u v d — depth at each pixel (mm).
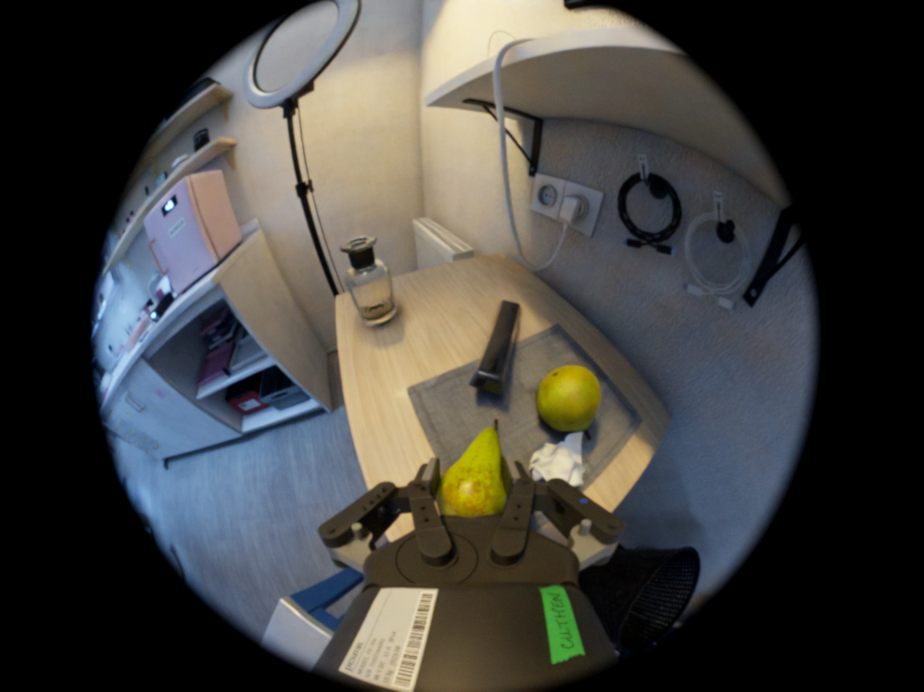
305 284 861
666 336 195
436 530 57
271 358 553
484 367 209
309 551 426
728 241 67
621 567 121
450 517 74
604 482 149
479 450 151
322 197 631
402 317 314
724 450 86
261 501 519
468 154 437
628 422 191
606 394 221
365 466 169
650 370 232
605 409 207
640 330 238
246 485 543
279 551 361
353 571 190
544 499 87
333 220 732
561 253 340
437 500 122
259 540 352
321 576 347
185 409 338
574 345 278
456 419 208
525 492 88
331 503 631
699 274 114
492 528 64
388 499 88
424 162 690
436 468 129
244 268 431
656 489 208
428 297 348
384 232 902
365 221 815
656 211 148
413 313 320
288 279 788
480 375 205
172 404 268
